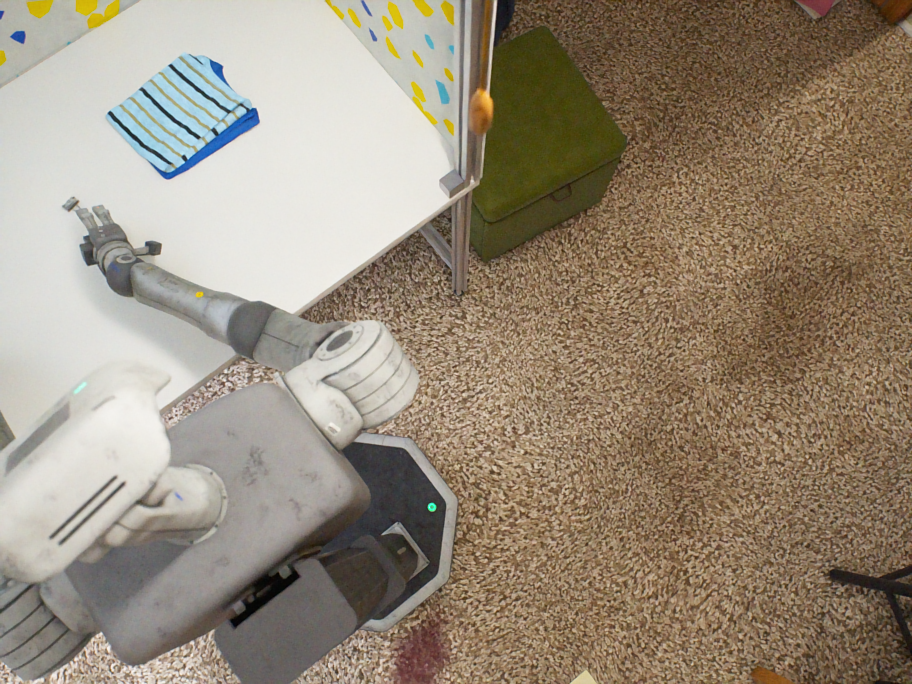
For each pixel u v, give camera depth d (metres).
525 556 2.028
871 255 2.254
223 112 1.486
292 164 1.485
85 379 0.574
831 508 2.061
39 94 1.526
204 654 1.962
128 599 0.695
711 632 1.978
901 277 2.236
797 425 2.121
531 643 1.971
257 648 0.718
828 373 2.160
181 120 1.493
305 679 1.947
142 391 0.537
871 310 2.209
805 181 2.317
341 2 1.496
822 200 2.301
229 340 1.079
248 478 0.725
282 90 1.528
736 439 2.110
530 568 2.020
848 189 2.311
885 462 2.094
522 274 2.236
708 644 1.970
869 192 2.308
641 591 2.005
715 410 2.132
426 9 1.163
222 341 1.113
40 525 0.490
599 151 1.889
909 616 1.988
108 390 0.531
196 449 0.732
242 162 1.486
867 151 2.345
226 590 0.704
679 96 2.393
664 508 2.061
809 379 2.155
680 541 2.038
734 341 2.184
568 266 2.243
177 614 0.693
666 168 2.327
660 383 2.152
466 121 1.221
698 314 2.205
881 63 2.428
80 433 0.496
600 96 2.392
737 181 2.316
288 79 1.535
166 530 0.600
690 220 2.282
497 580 2.012
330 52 1.551
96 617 0.695
